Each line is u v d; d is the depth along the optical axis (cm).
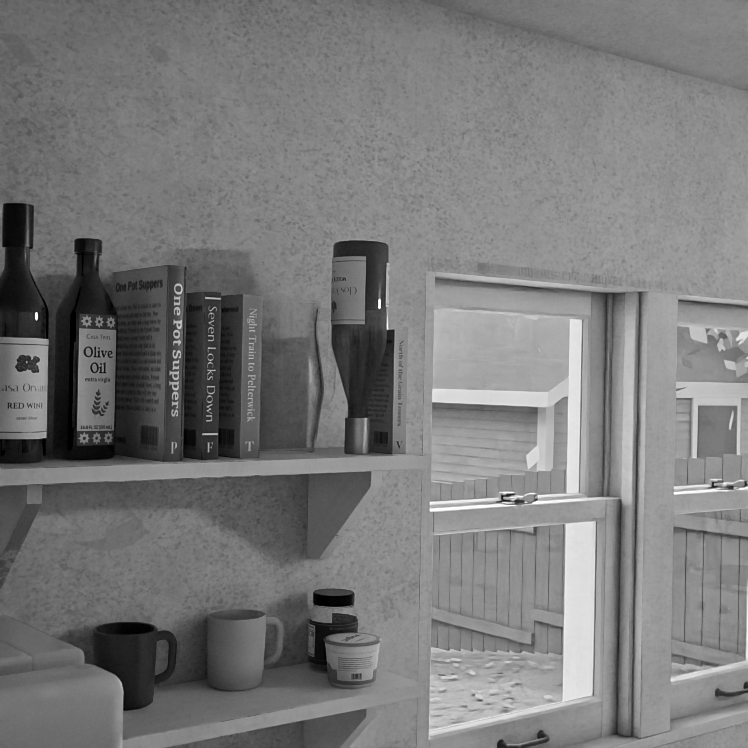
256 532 172.2
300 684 164.9
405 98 188.8
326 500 173.9
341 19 181.0
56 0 153.0
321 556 175.0
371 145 184.7
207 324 148.7
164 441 143.9
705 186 236.4
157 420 145.3
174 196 163.6
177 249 164.0
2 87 148.7
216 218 167.7
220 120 168.0
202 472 144.9
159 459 144.6
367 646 163.2
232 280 169.4
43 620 152.4
